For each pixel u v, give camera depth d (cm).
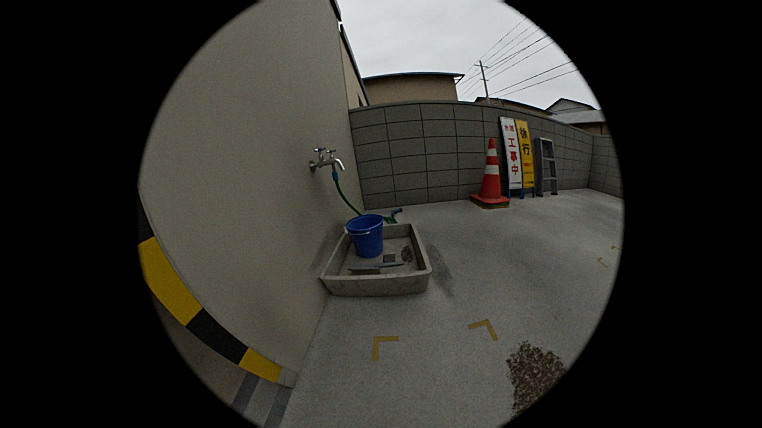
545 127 111.4
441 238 93.8
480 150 139.9
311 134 60.1
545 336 20.0
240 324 17.7
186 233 11.7
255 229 28.8
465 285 53.8
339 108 104.2
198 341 22.0
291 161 45.6
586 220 57.2
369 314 49.5
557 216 79.8
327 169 78.3
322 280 54.4
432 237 97.1
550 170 125.4
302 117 51.3
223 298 16.2
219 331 12.3
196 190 14.0
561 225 66.9
